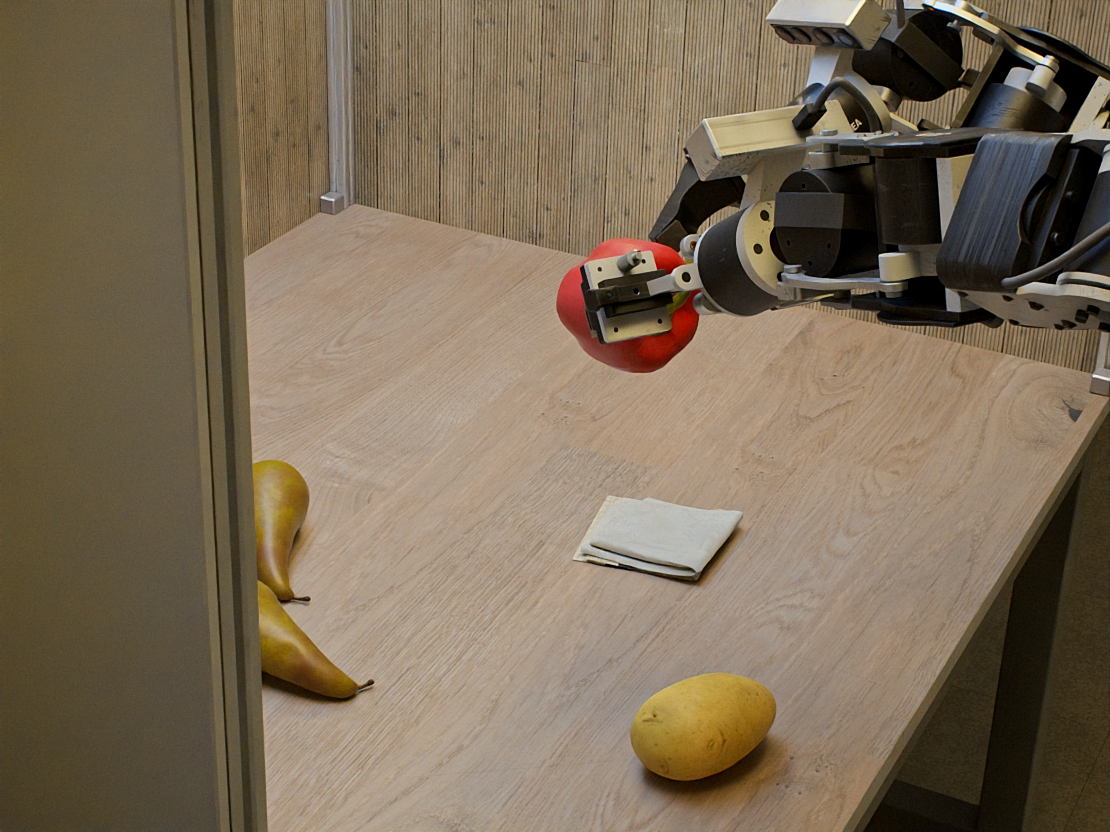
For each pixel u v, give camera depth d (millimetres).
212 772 624
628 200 2116
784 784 1414
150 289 557
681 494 1748
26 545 620
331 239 2186
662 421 1859
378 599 1597
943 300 1045
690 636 1566
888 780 1513
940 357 1987
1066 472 1816
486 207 2197
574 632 1566
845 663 1541
